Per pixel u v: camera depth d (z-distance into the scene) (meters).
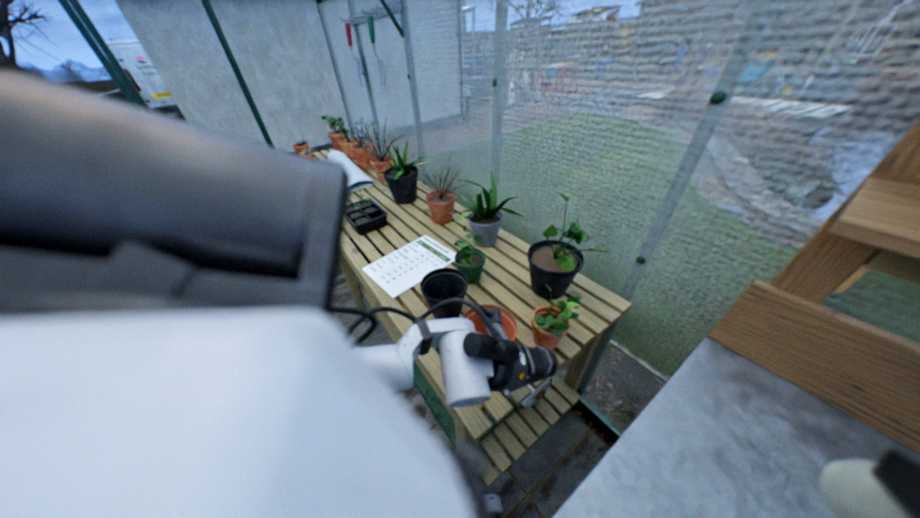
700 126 0.565
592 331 0.730
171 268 0.102
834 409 0.471
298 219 0.131
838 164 4.121
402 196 1.338
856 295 1.700
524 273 0.914
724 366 0.542
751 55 0.487
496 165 1.118
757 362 0.538
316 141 4.555
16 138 0.094
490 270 0.938
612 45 16.284
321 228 0.132
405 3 1.198
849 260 0.409
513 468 1.150
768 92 7.671
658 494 0.403
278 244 0.129
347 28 1.569
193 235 0.116
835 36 7.884
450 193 1.201
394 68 4.689
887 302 1.651
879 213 0.301
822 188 2.953
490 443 0.971
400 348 0.393
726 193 2.808
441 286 0.817
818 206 2.922
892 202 0.315
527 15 29.854
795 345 0.482
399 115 5.116
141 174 0.107
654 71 9.678
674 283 1.891
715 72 8.019
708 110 0.546
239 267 0.127
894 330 1.506
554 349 0.703
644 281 1.909
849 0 11.307
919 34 7.135
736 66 0.494
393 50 4.551
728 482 0.407
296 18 3.719
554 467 1.145
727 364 0.545
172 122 0.125
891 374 0.407
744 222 2.394
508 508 1.054
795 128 4.370
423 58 4.874
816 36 12.236
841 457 0.420
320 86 4.229
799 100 7.502
